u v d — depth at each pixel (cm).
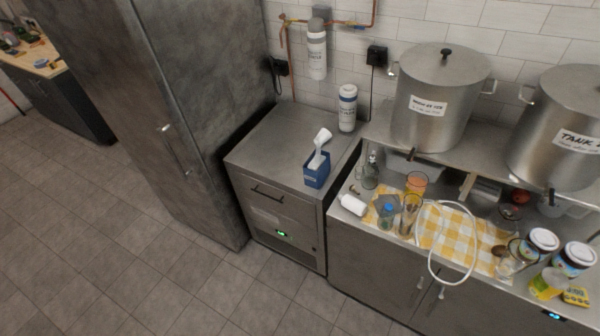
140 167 202.5
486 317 125.6
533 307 105.5
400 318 172.0
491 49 120.0
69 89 272.8
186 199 197.2
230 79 155.7
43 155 325.3
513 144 114.0
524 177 112.3
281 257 220.2
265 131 176.1
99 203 271.6
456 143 127.2
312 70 157.0
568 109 90.7
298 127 175.8
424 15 124.2
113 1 97.3
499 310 117.6
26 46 303.0
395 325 183.3
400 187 142.4
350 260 155.5
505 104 131.1
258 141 170.7
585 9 98.7
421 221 128.5
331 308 193.3
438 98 107.7
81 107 286.2
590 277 107.9
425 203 134.8
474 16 115.6
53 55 282.0
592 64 103.3
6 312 211.0
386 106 151.3
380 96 160.9
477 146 127.3
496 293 111.5
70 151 325.7
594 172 100.0
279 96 201.3
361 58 151.8
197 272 218.2
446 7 118.4
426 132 119.4
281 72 179.6
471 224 126.0
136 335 193.0
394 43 138.3
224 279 212.8
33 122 370.6
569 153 97.0
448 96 106.3
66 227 256.6
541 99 98.6
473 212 129.9
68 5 112.5
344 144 162.7
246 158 162.3
